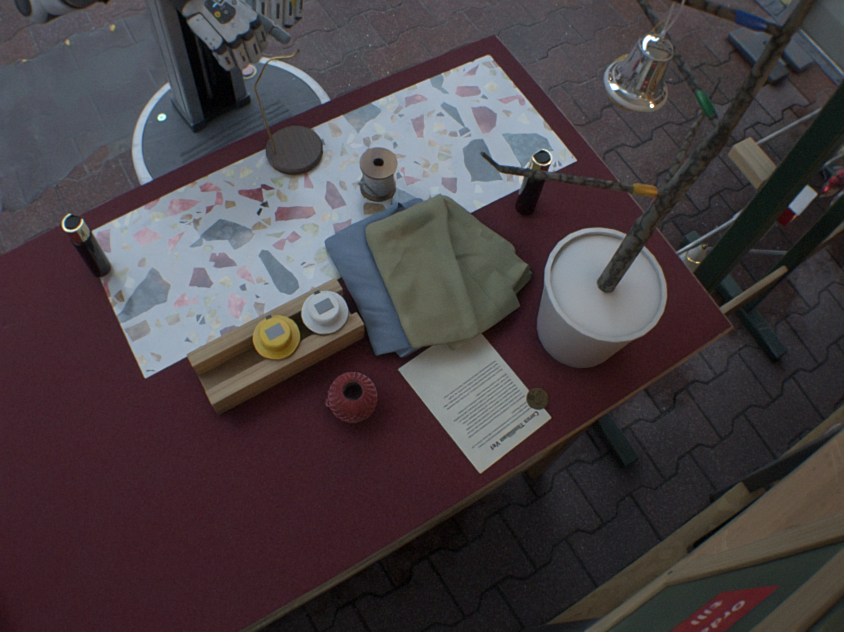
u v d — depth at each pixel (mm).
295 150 1133
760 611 491
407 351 1012
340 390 940
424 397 1004
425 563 1682
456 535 1714
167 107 1825
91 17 2276
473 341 1043
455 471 967
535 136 1199
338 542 917
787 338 2002
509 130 1199
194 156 1770
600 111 2272
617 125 2254
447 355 1031
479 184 1151
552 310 934
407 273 1028
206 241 1071
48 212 1965
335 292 1006
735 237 1072
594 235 965
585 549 1724
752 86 568
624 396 1029
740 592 580
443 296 1024
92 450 933
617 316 917
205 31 908
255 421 970
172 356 995
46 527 885
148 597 865
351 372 963
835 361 1988
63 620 841
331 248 1059
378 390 1003
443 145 1175
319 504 934
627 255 831
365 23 2341
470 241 1078
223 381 980
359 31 2324
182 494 922
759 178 973
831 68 2288
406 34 2334
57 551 875
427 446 977
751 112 2338
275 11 1015
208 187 1108
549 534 1732
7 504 891
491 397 1012
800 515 978
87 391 964
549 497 1769
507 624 1639
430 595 1653
